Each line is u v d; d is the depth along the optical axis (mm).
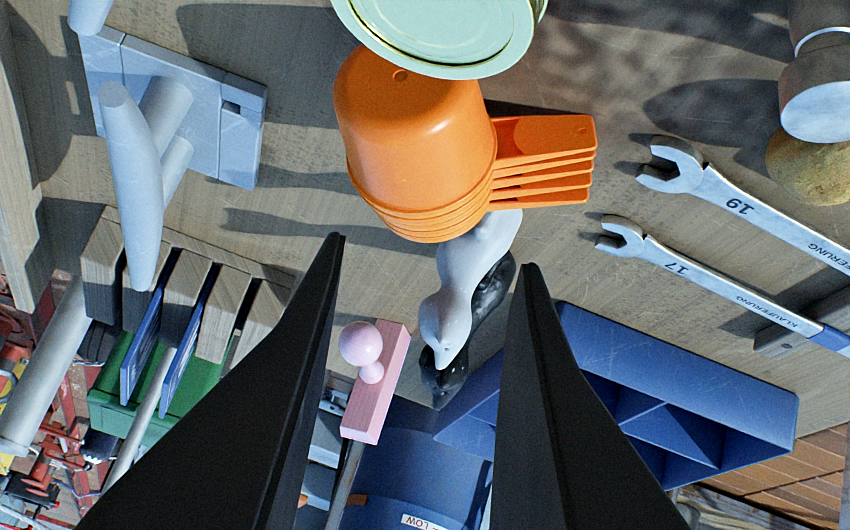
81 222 837
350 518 3268
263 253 788
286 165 650
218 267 808
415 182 472
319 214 700
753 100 468
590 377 803
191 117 610
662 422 807
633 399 771
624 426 796
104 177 746
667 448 800
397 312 818
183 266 786
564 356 151
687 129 501
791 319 606
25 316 4071
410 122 446
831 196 446
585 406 143
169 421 2580
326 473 7234
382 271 755
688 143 511
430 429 3312
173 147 632
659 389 705
